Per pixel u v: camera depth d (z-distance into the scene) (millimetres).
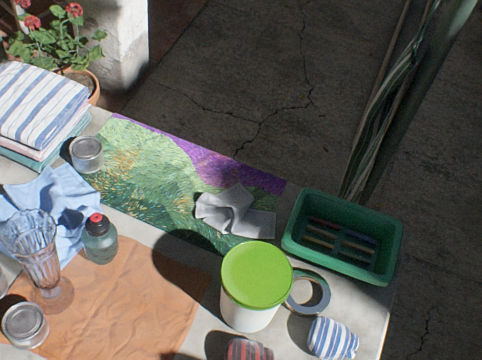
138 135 1334
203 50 2760
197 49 2760
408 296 2033
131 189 1233
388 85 1302
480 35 3089
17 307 992
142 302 1074
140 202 1215
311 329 1036
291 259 1169
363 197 1682
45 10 2822
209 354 1026
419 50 2946
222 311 1044
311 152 2418
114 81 2457
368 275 1085
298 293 1122
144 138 1330
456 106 2703
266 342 1051
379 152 1522
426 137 2550
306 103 2604
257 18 2969
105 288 1083
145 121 2426
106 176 1249
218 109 2519
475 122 2647
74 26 2293
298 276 1123
